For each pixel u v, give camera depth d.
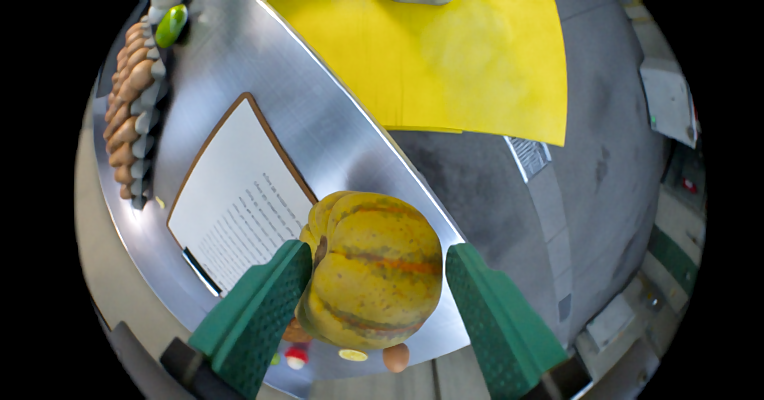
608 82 0.737
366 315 0.065
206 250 0.208
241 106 0.142
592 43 0.634
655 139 0.804
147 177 0.166
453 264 0.083
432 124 0.259
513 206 1.137
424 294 0.077
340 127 0.158
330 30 0.206
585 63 0.727
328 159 0.168
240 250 0.203
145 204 0.179
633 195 1.112
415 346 0.284
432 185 1.087
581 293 1.646
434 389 0.816
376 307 0.066
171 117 0.138
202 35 0.104
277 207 0.180
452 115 0.253
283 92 0.145
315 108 0.152
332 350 0.296
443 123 0.258
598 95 0.804
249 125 0.150
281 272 0.061
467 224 1.179
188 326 0.225
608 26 0.480
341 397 0.453
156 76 0.088
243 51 0.124
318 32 0.206
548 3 0.156
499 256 1.283
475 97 0.243
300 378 0.384
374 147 0.165
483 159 1.030
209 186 0.171
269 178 0.169
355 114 0.155
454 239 0.198
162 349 0.123
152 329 0.131
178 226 0.195
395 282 0.072
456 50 0.218
